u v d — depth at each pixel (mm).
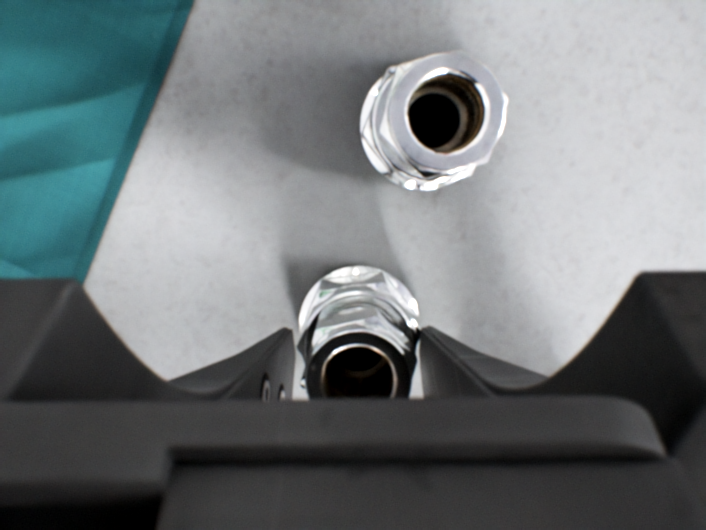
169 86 166
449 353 118
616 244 171
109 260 175
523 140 166
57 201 171
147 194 171
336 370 150
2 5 163
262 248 173
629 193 168
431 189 169
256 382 107
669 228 170
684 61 162
